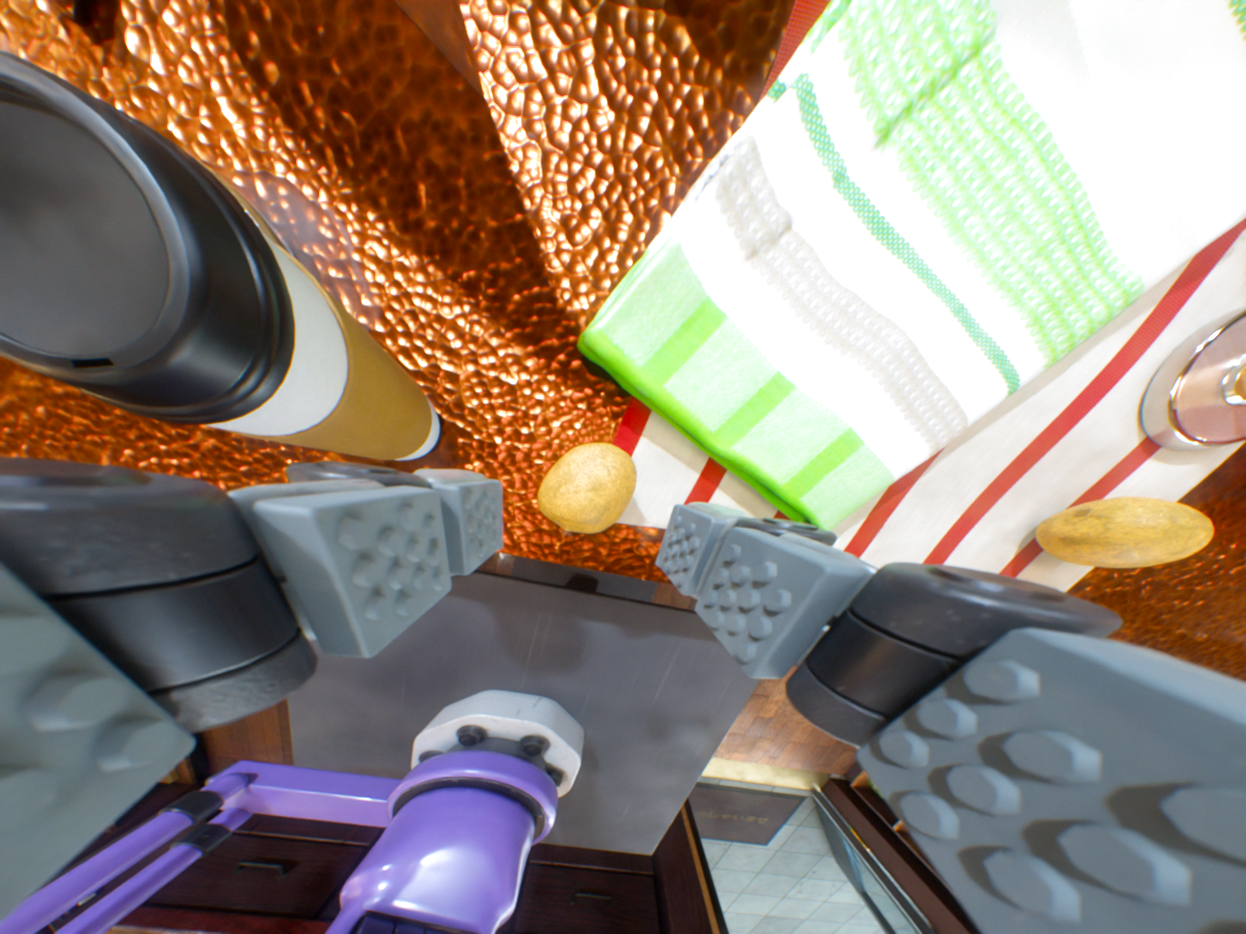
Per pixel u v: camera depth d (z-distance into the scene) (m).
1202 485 0.176
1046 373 0.154
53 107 0.053
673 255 0.117
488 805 0.207
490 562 1.195
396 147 0.123
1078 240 0.124
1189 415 0.154
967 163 0.115
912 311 0.130
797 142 0.111
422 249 0.134
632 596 1.243
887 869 1.304
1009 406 0.159
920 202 0.119
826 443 0.146
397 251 0.134
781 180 0.115
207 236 0.060
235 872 0.585
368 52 0.113
